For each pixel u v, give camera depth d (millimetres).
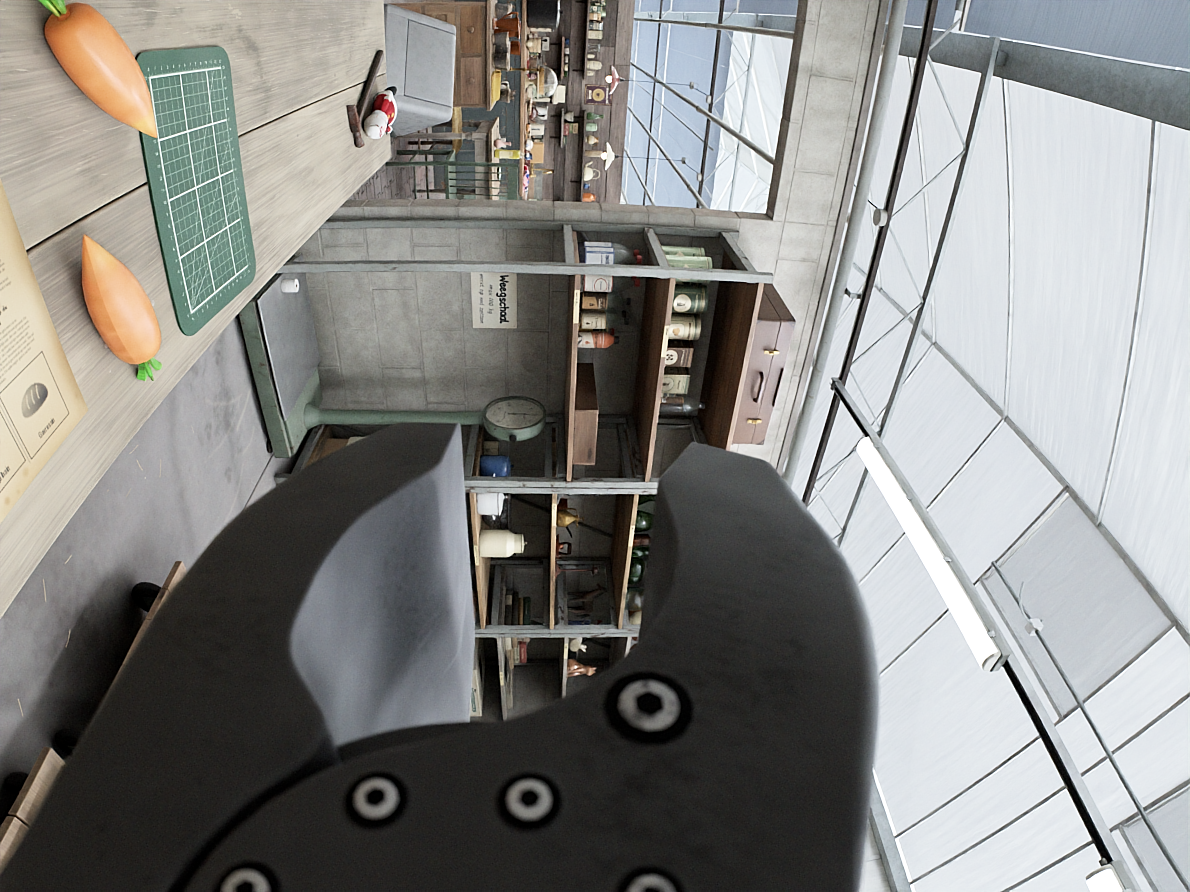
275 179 696
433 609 110
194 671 58
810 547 85
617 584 3489
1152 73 1701
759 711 59
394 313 2903
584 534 3766
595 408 2685
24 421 328
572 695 60
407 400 3174
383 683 97
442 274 2811
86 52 312
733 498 98
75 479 379
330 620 76
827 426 3609
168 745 50
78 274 373
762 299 2626
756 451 3488
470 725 70
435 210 2644
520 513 3645
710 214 2748
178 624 63
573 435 2742
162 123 448
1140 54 1507
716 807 50
